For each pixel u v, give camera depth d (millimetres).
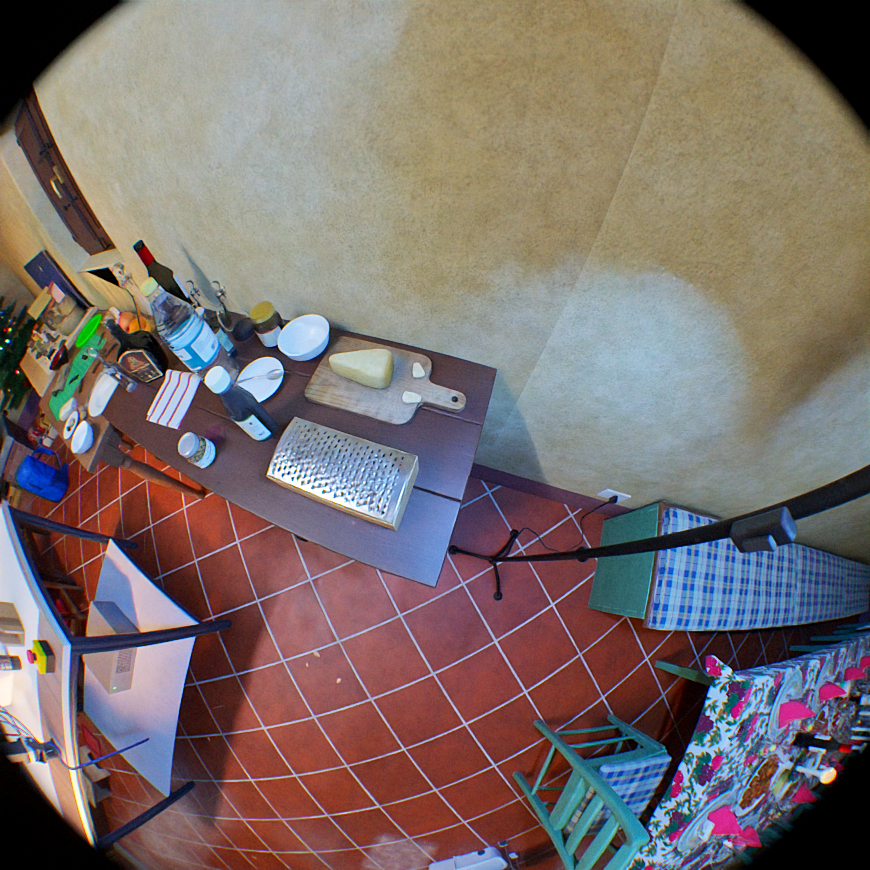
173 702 671
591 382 585
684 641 1026
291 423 477
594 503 1230
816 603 574
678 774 336
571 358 548
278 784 701
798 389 307
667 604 714
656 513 922
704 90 81
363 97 217
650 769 443
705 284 290
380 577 1211
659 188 217
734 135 103
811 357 243
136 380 607
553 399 686
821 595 580
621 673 998
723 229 209
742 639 960
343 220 412
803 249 142
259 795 639
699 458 653
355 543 475
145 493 1284
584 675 1012
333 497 432
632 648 1048
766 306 249
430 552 474
